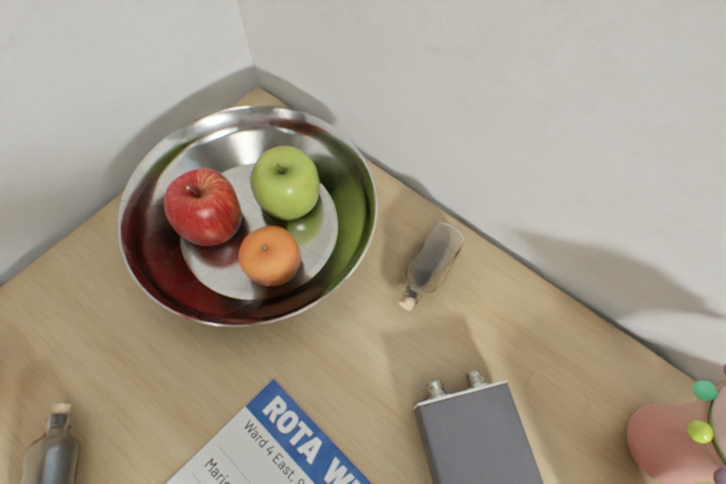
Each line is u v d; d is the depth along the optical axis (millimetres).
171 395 428
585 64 309
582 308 487
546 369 456
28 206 463
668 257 385
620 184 363
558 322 478
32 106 409
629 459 422
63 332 449
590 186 384
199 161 522
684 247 367
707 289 383
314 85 546
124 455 403
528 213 462
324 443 414
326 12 439
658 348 485
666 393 451
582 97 329
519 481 375
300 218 513
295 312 412
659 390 452
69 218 512
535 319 479
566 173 391
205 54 532
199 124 509
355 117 539
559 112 351
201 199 444
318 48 489
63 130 446
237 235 500
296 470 403
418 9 366
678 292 407
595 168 367
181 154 510
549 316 481
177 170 509
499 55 348
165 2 454
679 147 309
